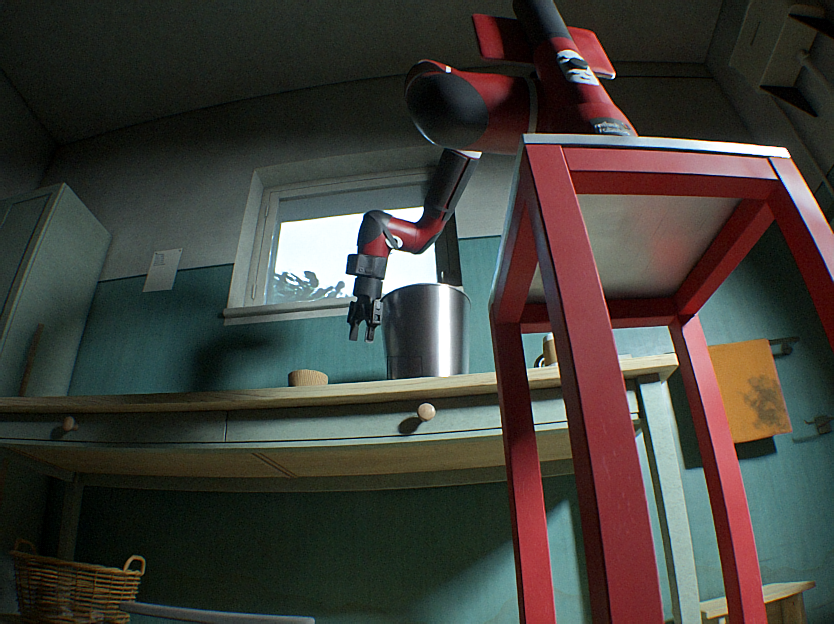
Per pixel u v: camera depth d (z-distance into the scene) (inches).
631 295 27.13
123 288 77.43
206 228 81.71
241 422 39.27
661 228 21.86
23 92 87.62
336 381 65.58
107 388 68.24
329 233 86.03
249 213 84.57
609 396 12.69
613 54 93.27
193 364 68.88
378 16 85.58
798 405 56.61
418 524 55.63
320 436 38.14
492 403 38.16
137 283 77.57
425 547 54.22
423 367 47.02
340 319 70.15
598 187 17.56
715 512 22.09
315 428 38.50
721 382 56.03
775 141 74.12
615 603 10.10
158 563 55.02
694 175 16.96
